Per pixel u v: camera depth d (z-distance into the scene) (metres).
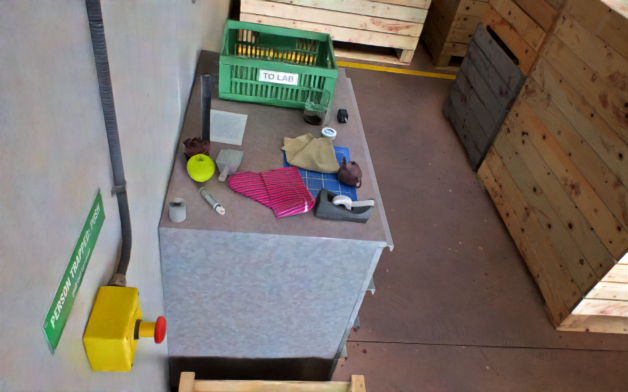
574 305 2.183
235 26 1.735
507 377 2.060
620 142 1.997
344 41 4.490
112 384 0.821
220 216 1.210
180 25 1.290
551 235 2.379
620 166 1.986
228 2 3.817
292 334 1.528
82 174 0.576
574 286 2.193
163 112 1.118
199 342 1.523
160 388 1.465
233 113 1.577
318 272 1.316
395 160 3.157
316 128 1.598
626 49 2.011
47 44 0.449
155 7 0.938
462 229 2.743
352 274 1.332
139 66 0.836
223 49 1.541
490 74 3.095
